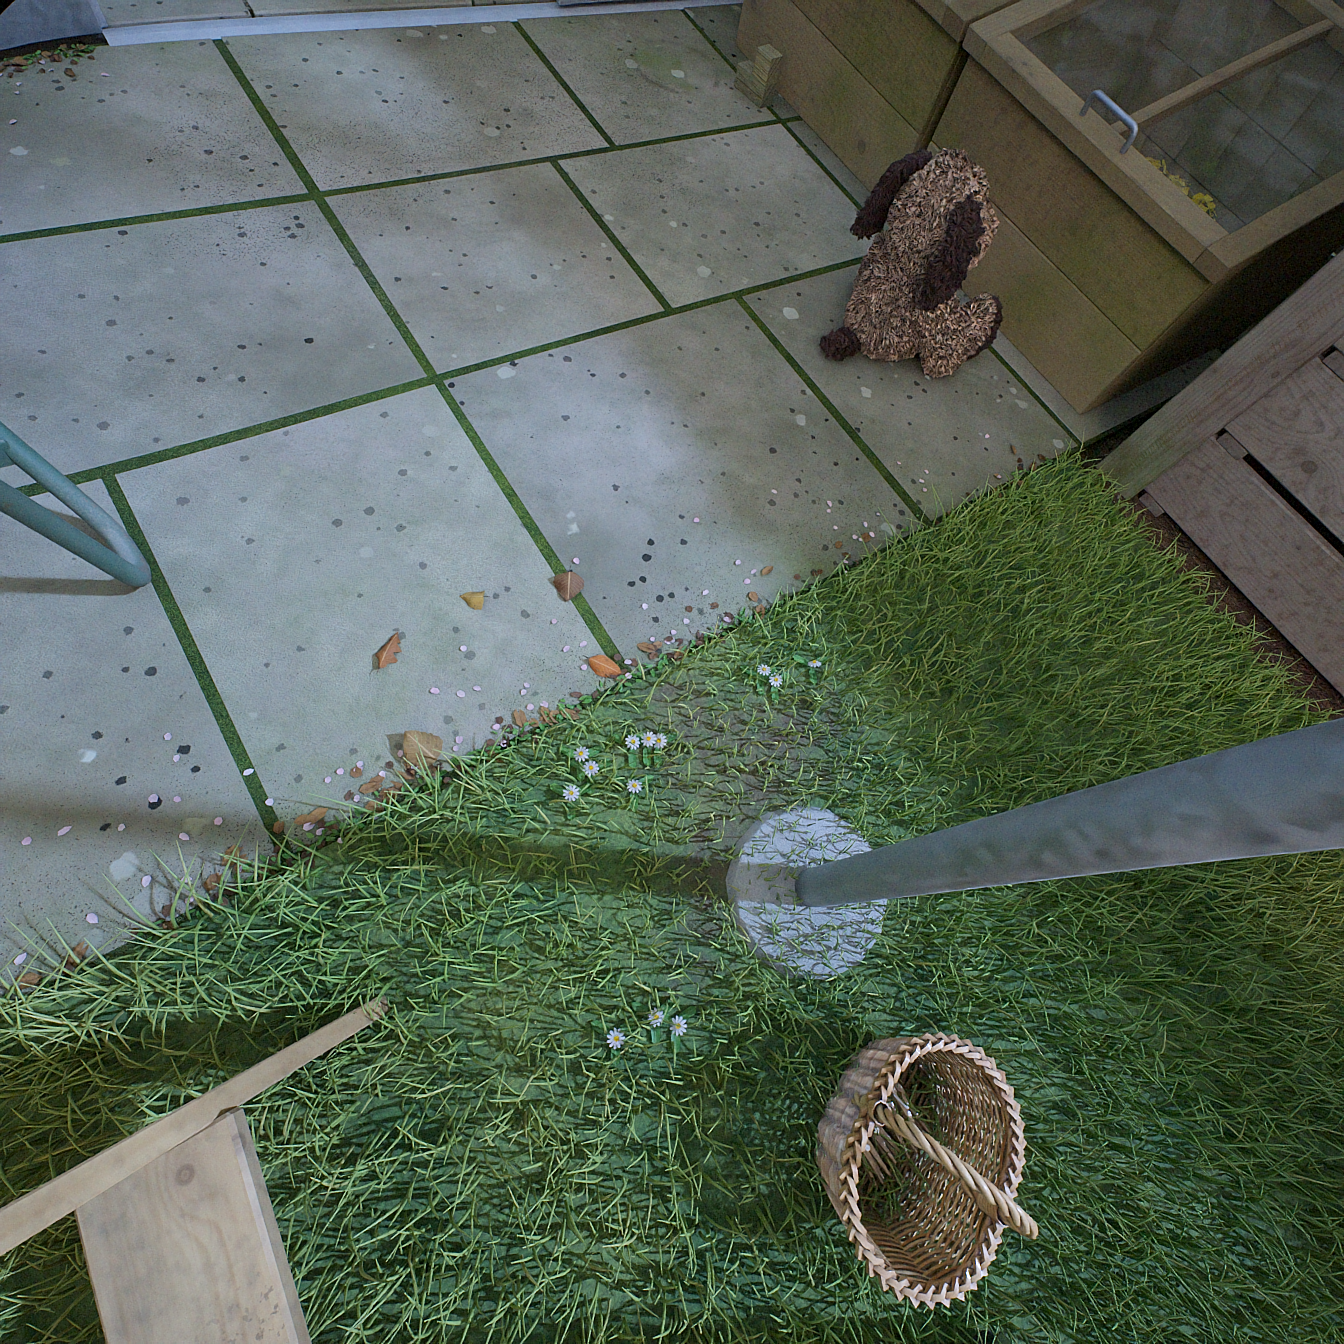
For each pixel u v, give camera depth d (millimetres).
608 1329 584
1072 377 1207
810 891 710
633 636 855
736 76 1404
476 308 1018
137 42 1084
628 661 836
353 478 858
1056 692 914
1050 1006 724
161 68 1073
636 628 860
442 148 1146
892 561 942
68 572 737
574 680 814
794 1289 621
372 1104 609
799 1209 636
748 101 1409
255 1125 587
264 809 686
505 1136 621
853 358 1157
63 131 980
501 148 1179
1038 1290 665
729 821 786
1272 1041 788
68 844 639
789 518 985
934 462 1098
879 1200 630
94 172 963
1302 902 853
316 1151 559
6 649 694
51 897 620
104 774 668
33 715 675
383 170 1094
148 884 637
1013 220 1167
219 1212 401
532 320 1033
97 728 683
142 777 674
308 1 1216
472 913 686
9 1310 498
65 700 687
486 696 783
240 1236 398
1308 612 1041
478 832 722
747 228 1239
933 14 1109
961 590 1001
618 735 794
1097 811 323
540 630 831
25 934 606
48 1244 523
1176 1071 782
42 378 821
